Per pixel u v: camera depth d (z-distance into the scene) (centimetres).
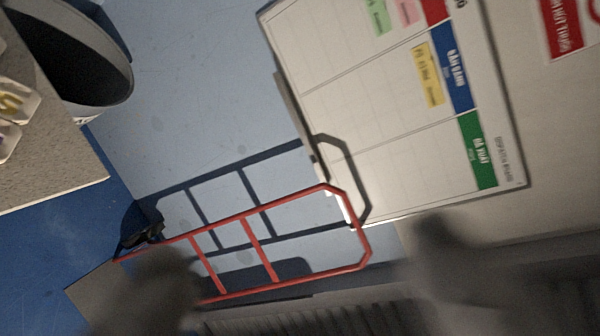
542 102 66.4
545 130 68.3
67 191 41.9
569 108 65.2
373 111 78.5
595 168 68.0
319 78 79.9
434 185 80.8
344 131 83.4
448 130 74.1
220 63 89.4
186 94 98.1
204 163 107.3
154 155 114.3
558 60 62.4
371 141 81.9
